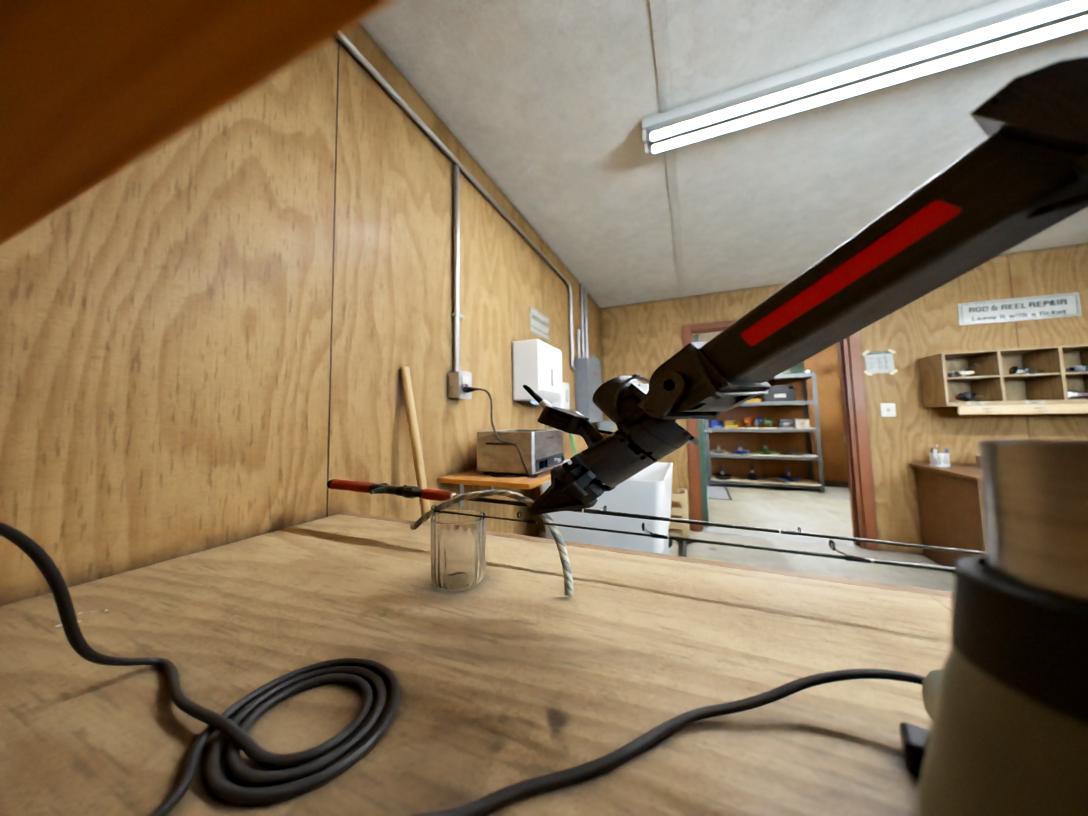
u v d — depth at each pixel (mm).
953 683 104
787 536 2611
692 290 2765
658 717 232
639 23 889
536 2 841
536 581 428
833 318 219
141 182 511
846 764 200
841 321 223
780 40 932
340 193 809
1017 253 2167
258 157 654
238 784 192
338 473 772
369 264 874
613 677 268
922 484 2214
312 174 749
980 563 117
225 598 395
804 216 1756
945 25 885
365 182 875
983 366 2106
